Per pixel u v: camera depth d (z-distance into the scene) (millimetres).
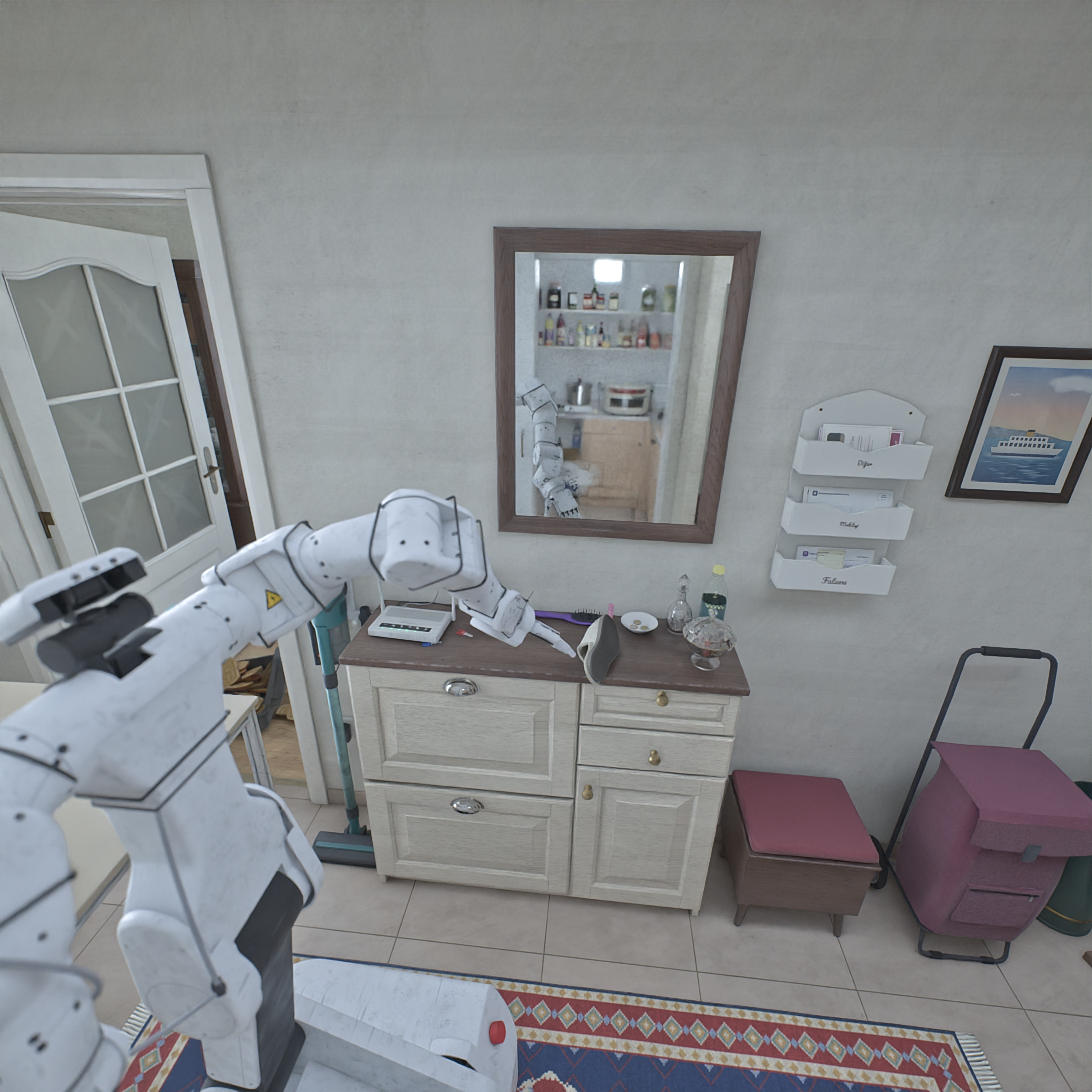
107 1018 1493
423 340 1433
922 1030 1507
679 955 1674
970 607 1588
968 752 1606
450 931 1722
